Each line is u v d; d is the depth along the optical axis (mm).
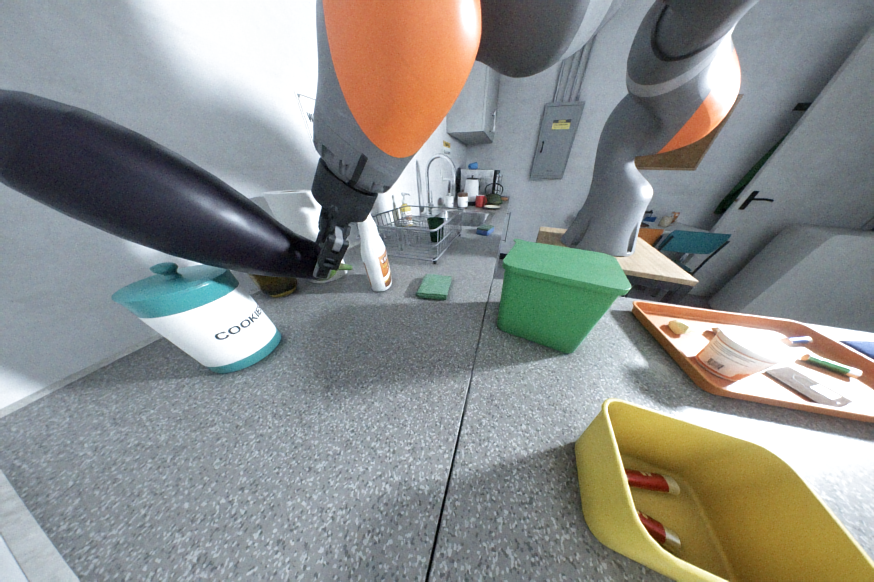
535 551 151
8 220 216
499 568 144
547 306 284
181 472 188
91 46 243
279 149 480
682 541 152
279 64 446
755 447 140
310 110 531
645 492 178
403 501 175
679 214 1844
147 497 172
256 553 148
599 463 156
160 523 159
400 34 131
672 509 168
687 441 162
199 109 345
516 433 222
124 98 274
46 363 252
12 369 231
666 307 399
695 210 1951
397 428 225
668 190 1926
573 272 256
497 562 146
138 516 161
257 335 293
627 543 122
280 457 201
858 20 1153
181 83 320
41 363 248
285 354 315
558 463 198
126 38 265
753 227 1626
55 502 165
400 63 142
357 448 208
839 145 1250
